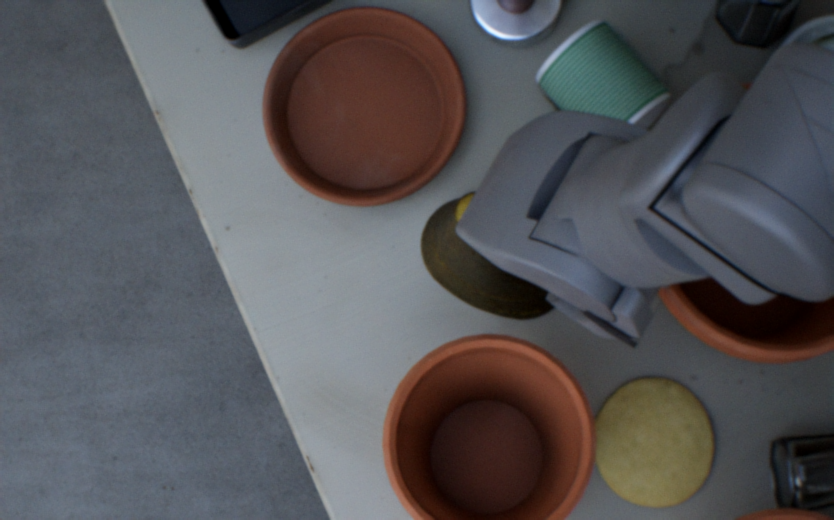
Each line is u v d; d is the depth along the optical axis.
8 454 1.884
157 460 1.860
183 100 1.075
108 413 1.874
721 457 0.999
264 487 1.839
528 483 1.006
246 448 1.848
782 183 0.548
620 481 1.000
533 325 1.025
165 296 1.882
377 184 1.042
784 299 0.998
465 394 0.999
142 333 1.880
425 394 0.952
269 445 1.844
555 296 0.877
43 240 1.910
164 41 1.082
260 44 1.072
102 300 1.891
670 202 0.631
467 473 1.012
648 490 0.996
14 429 1.887
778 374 1.000
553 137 0.821
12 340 1.900
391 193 1.024
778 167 0.550
